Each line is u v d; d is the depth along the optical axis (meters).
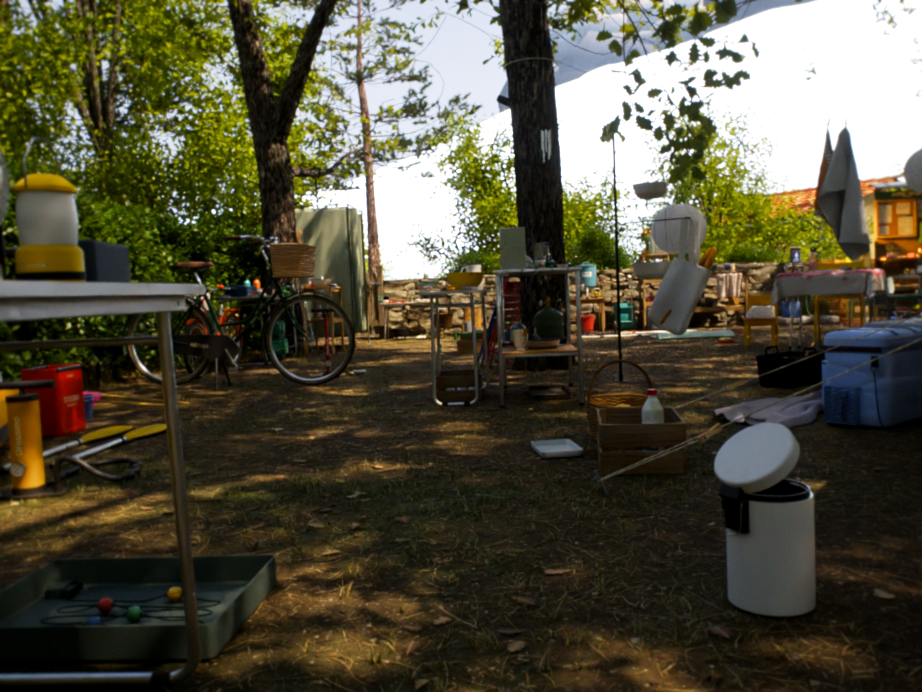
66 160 13.706
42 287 0.915
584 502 2.474
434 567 1.959
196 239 8.527
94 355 6.474
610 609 1.673
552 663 1.443
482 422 4.125
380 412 4.643
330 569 1.995
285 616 1.695
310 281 10.278
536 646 1.514
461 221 15.350
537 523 2.288
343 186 24.394
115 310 1.136
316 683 1.406
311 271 6.200
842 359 3.587
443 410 4.620
